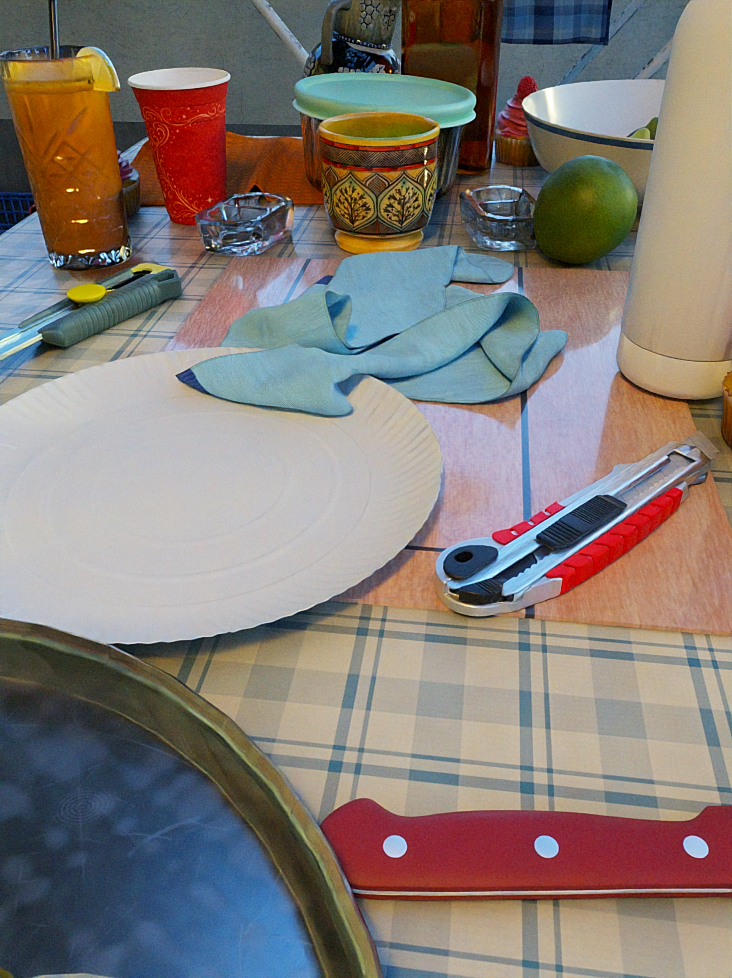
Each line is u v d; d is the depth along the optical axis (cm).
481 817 23.8
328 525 36.0
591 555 32.5
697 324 41.3
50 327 49.5
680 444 39.0
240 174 82.2
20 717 27.7
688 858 22.7
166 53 227.0
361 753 26.8
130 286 54.6
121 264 62.6
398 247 63.4
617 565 33.8
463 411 44.0
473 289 57.6
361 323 51.9
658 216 40.2
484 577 31.6
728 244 38.8
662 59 115.4
